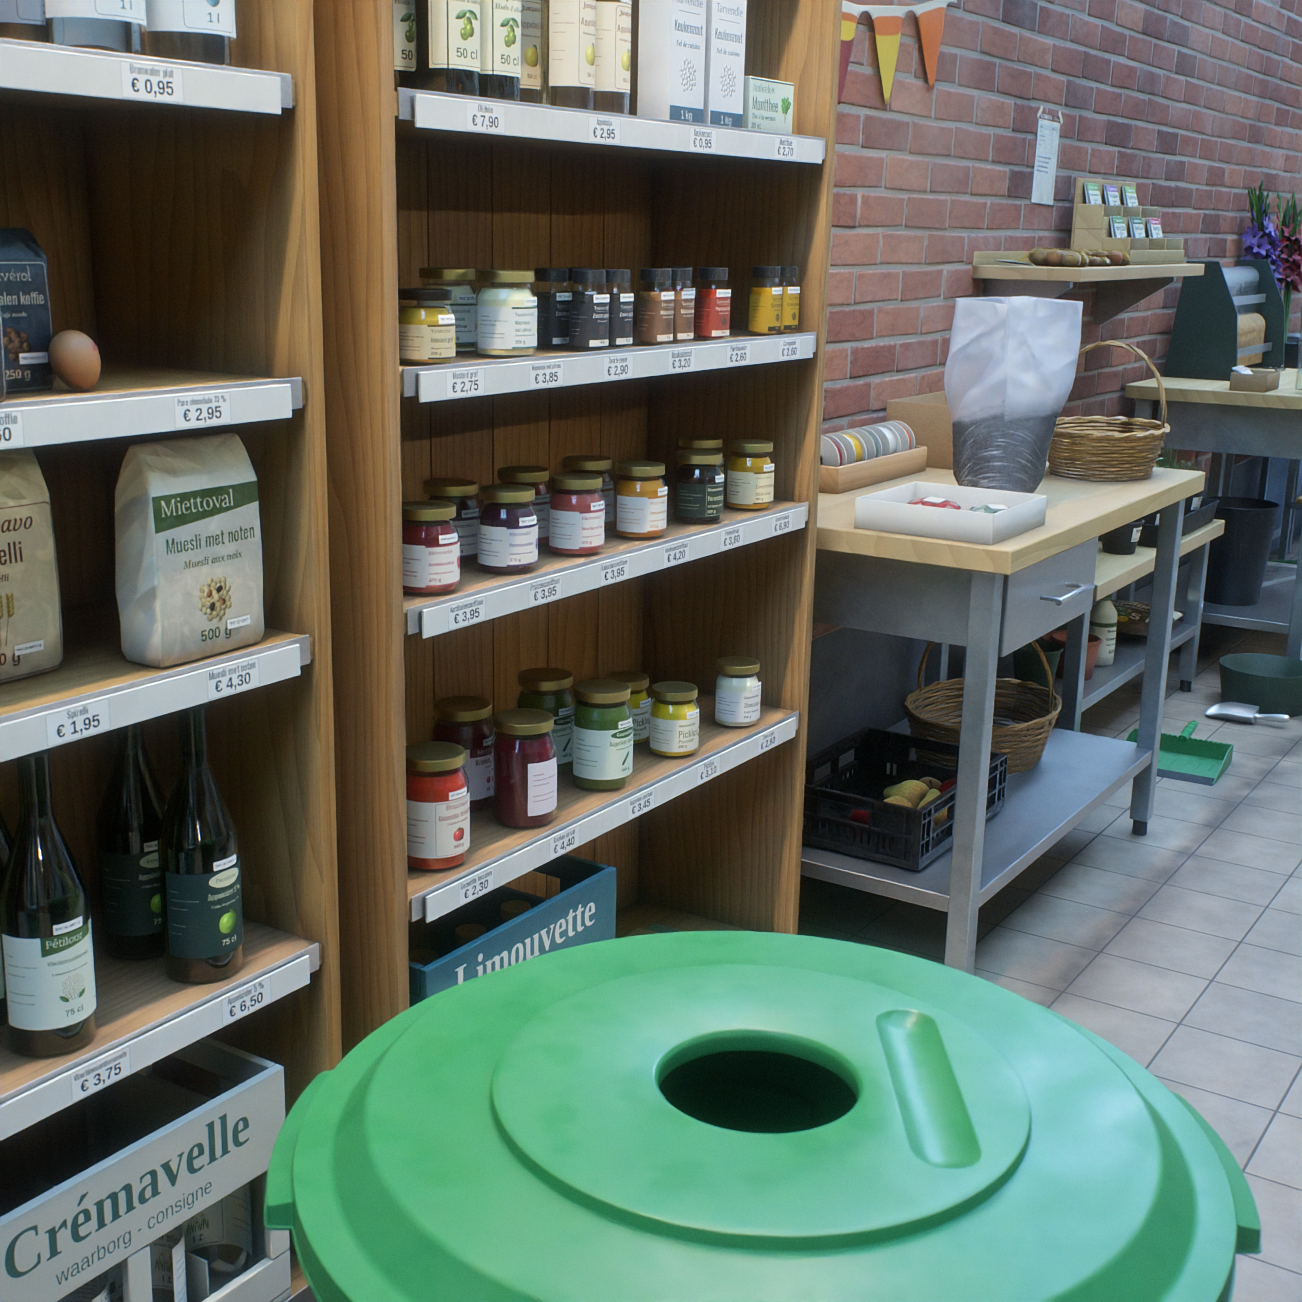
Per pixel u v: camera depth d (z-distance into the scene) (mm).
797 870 2739
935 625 2738
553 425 2495
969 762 2685
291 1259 1896
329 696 1720
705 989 1177
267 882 1807
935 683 3591
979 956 3004
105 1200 1579
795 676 2656
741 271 2565
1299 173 6281
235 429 1695
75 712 1445
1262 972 2968
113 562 1842
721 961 1245
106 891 1712
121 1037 1567
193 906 1653
